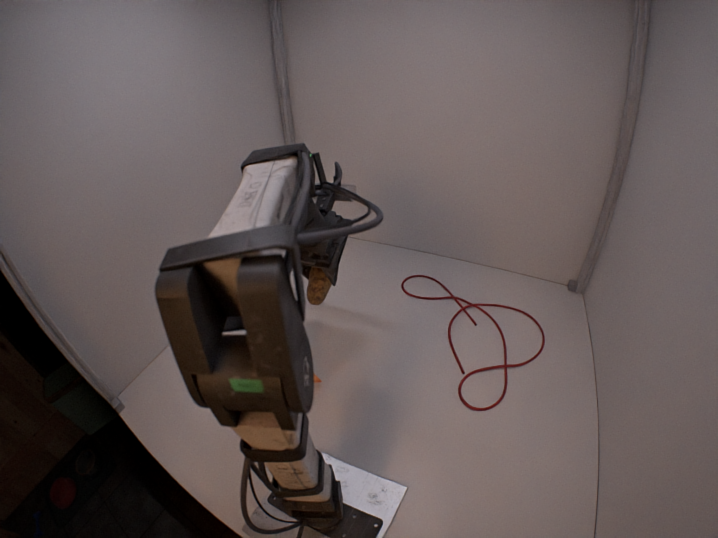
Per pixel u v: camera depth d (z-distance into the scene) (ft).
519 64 1.834
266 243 0.546
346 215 3.662
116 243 1.779
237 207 0.749
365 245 3.643
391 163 3.003
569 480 1.221
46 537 1.804
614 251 1.931
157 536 2.419
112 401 1.759
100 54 1.151
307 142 3.291
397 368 2.170
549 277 2.822
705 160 0.746
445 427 1.726
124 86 1.428
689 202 0.906
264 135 2.985
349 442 1.702
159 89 1.703
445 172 2.789
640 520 0.648
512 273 3.002
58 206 1.269
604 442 1.290
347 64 2.519
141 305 2.097
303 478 0.861
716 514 0.319
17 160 0.921
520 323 2.401
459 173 2.725
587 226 2.310
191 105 2.040
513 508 1.184
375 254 3.465
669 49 0.854
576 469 1.264
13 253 1.022
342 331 2.523
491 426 1.673
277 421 0.650
